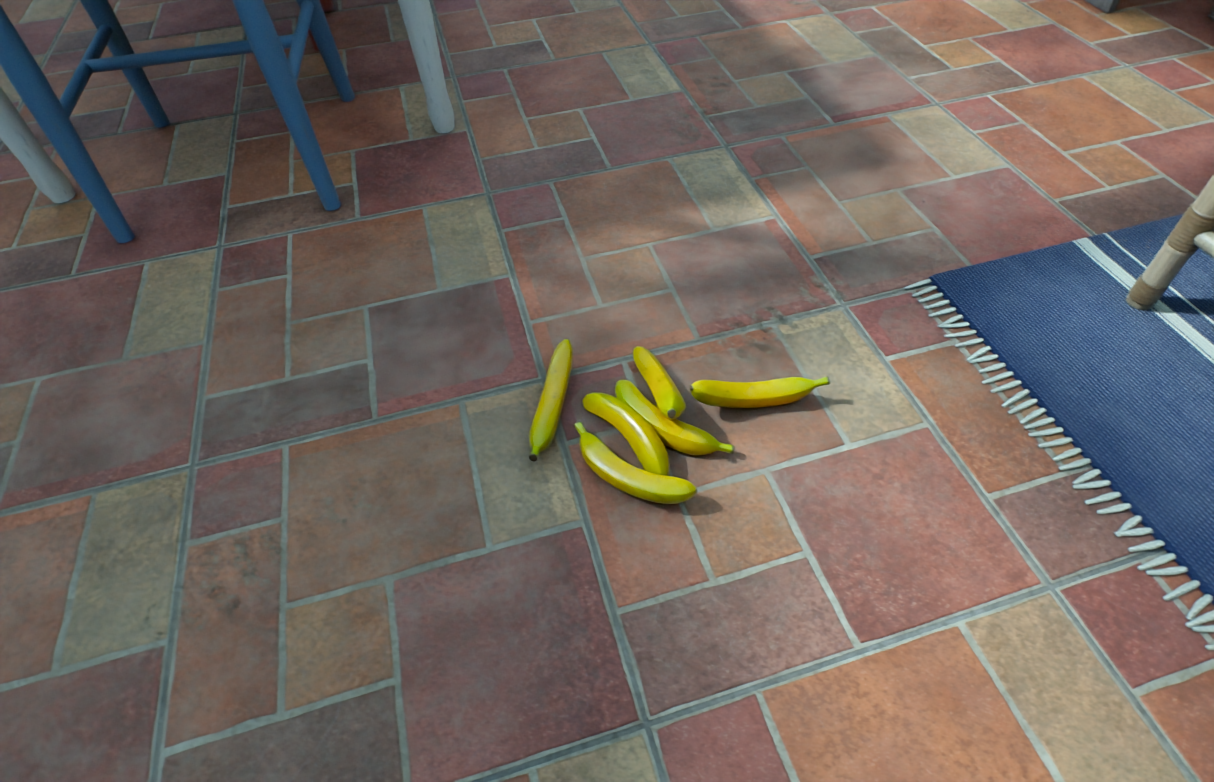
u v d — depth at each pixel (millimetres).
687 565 742
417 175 1234
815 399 882
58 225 1170
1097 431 830
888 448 831
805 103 1354
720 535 764
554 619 709
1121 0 1612
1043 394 868
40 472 845
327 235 1130
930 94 1363
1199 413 842
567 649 689
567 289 1029
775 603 713
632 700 656
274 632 709
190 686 677
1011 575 724
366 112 1383
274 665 687
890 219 1113
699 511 784
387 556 760
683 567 741
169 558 766
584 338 963
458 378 923
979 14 1586
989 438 836
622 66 1476
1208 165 1182
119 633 713
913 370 908
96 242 1136
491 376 923
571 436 856
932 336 946
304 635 706
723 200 1159
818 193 1164
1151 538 746
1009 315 960
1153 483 783
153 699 670
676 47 1525
